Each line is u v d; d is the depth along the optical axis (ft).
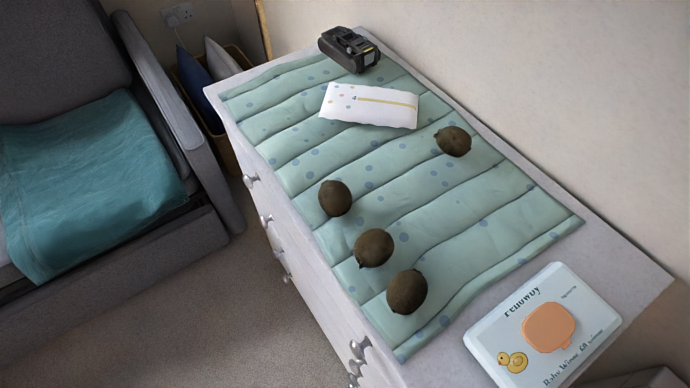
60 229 3.368
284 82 2.565
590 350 1.482
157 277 4.416
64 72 4.031
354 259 1.798
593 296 1.600
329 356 4.150
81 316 4.109
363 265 1.699
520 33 1.877
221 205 4.193
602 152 1.807
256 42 5.729
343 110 2.300
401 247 1.838
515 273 1.762
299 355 4.159
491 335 1.510
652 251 1.831
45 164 3.814
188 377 4.039
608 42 1.554
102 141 4.018
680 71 1.393
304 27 4.005
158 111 4.449
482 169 2.111
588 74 1.687
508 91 2.111
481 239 1.858
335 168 2.128
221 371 4.071
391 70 2.628
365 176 2.093
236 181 5.565
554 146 2.025
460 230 1.890
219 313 4.435
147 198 3.579
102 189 3.641
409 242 1.853
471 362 1.539
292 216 1.953
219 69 5.181
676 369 2.040
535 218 1.922
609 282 1.733
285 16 4.300
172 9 5.424
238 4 5.590
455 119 2.342
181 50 5.305
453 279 1.736
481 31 2.073
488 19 1.997
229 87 2.552
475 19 2.069
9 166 3.727
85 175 3.754
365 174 2.102
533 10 1.763
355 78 2.587
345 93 2.394
